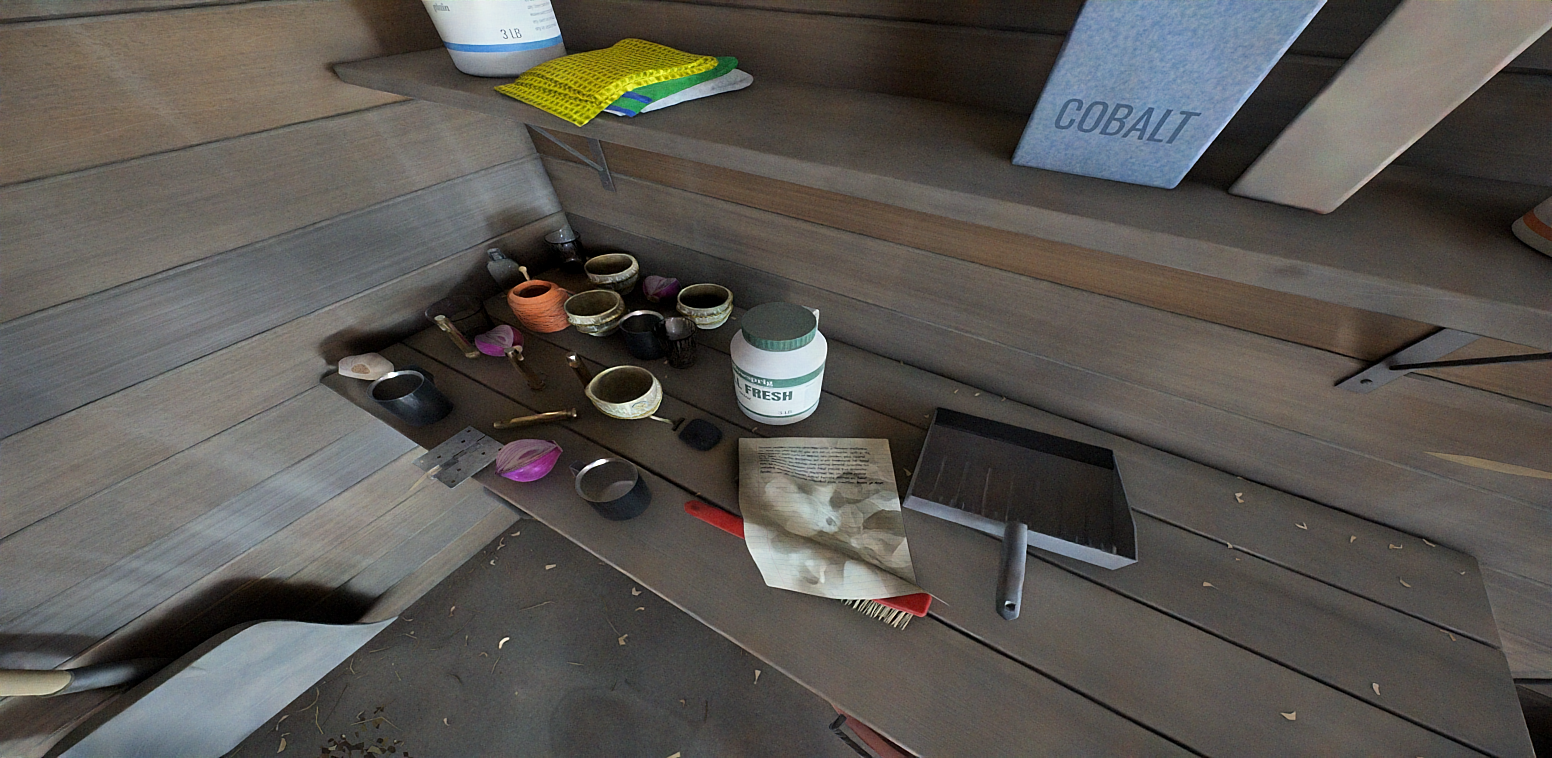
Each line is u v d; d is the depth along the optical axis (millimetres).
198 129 557
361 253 755
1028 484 646
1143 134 311
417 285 848
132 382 626
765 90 513
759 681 1148
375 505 1019
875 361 828
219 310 657
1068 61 299
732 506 625
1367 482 581
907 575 559
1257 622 524
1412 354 454
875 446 695
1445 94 243
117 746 773
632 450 690
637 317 811
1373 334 460
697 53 579
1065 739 449
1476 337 421
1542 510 508
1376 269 257
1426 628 520
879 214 628
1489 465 498
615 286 924
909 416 737
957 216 341
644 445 696
